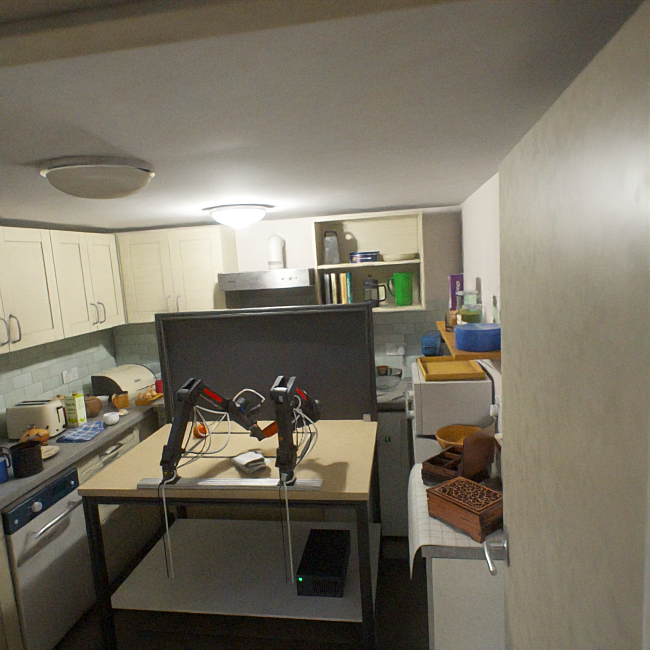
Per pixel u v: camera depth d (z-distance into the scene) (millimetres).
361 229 3383
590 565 631
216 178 1712
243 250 3556
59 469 2295
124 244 3349
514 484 1153
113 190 1368
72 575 2388
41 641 2173
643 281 453
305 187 2050
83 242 3004
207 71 777
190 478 2138
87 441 2577
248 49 707
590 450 615
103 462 2697
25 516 2107
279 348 2845
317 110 1014
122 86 816
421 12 632
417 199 2761
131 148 1225
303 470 2193
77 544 2433
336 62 774
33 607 2136
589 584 638
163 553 2685
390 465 2976
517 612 1176
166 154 1312
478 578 1451
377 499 2830
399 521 3021
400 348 3444
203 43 679
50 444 2568
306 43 700
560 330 728
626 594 519
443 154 1550
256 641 2319
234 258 3501
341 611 2154
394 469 2976
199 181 1749
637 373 473
